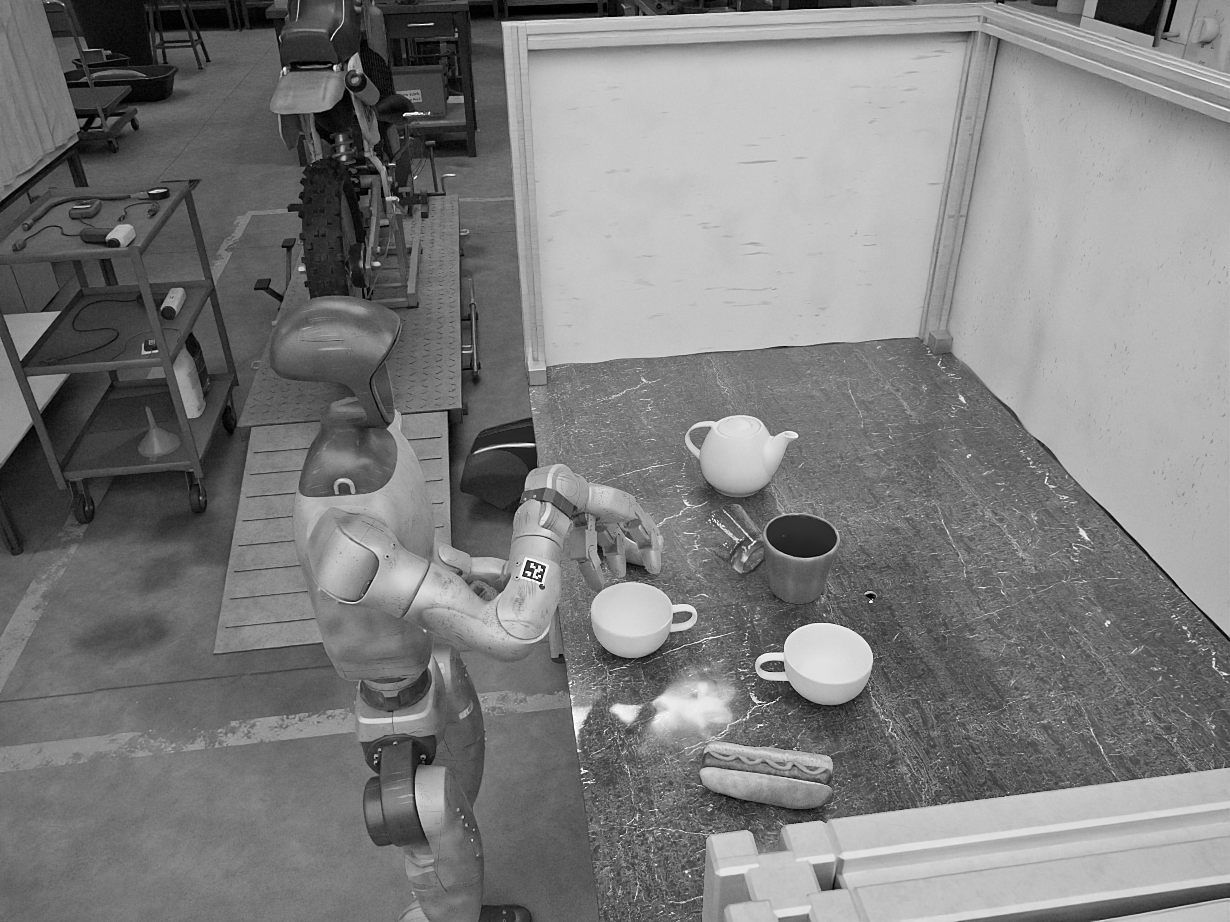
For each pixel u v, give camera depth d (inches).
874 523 61.86
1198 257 52.52
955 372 78.72
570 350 80.60
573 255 76.24
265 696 92.43
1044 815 12.67
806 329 82.44
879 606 55.27
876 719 48.28
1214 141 50.57
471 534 113.27
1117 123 58.15
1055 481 65.46
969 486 65.14
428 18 226.56
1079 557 58.66
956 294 80.15
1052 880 11.89
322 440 43.01
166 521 116.44
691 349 82.06
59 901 74.90
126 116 262.94
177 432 121.53
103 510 118.57
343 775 84.51
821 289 80.76
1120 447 60.61
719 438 62.86
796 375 78.74
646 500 64.40
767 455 62.53
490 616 40.96
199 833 79.82
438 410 122.20
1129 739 46.97
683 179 74.23
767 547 54.26
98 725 89.75
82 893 75.44
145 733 88.85
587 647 52.88
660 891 40.65
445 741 58.93
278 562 105.09
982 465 67.24
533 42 66.03
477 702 60.09
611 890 40.73
